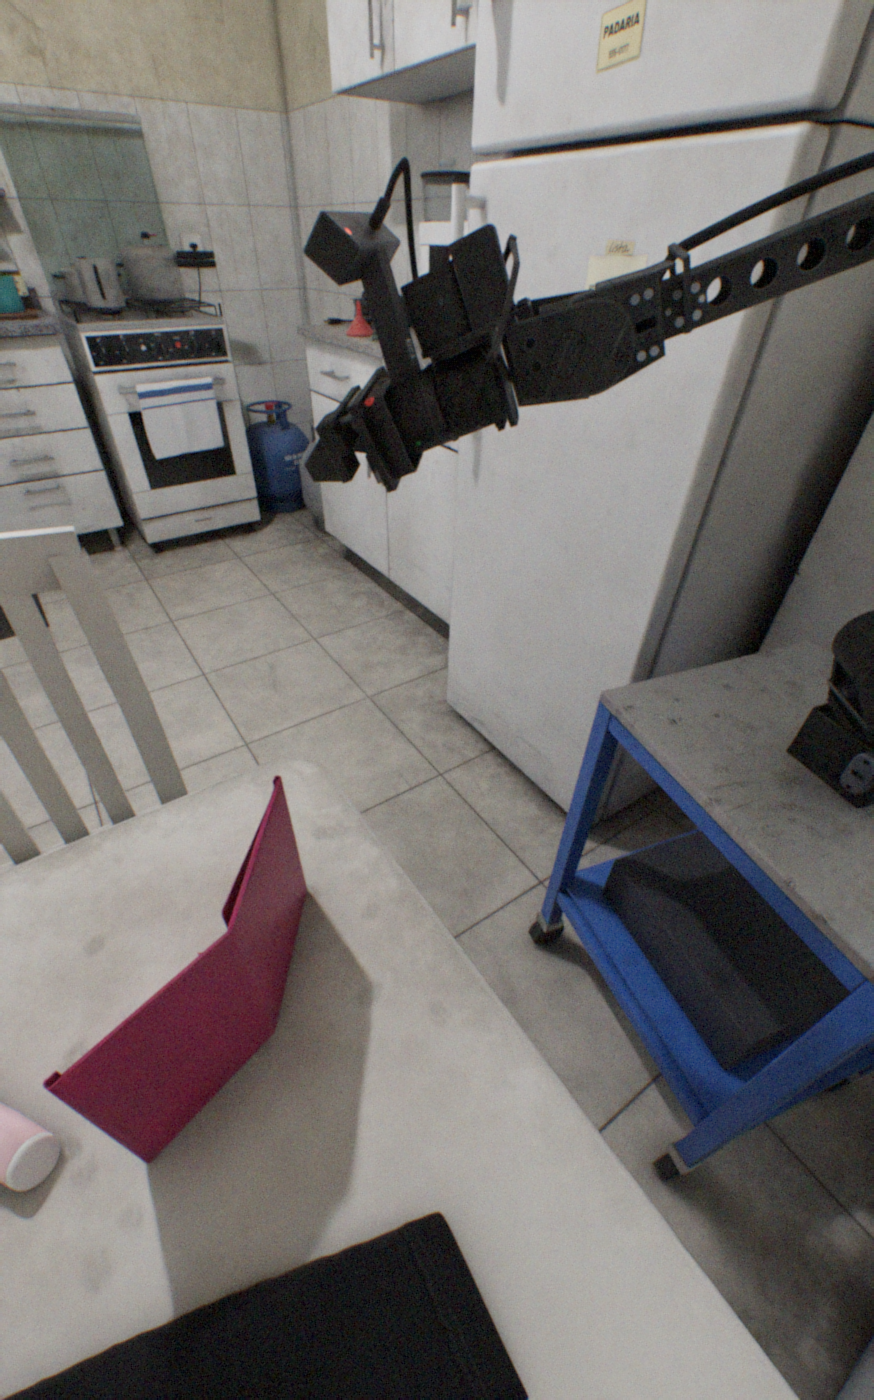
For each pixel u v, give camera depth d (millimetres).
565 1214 298
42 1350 260
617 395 854
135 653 1940
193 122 2275
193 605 2193
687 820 1402
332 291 2608
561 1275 281
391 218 2100
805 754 640
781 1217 835
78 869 457
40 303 2301
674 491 832
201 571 2414
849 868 538
